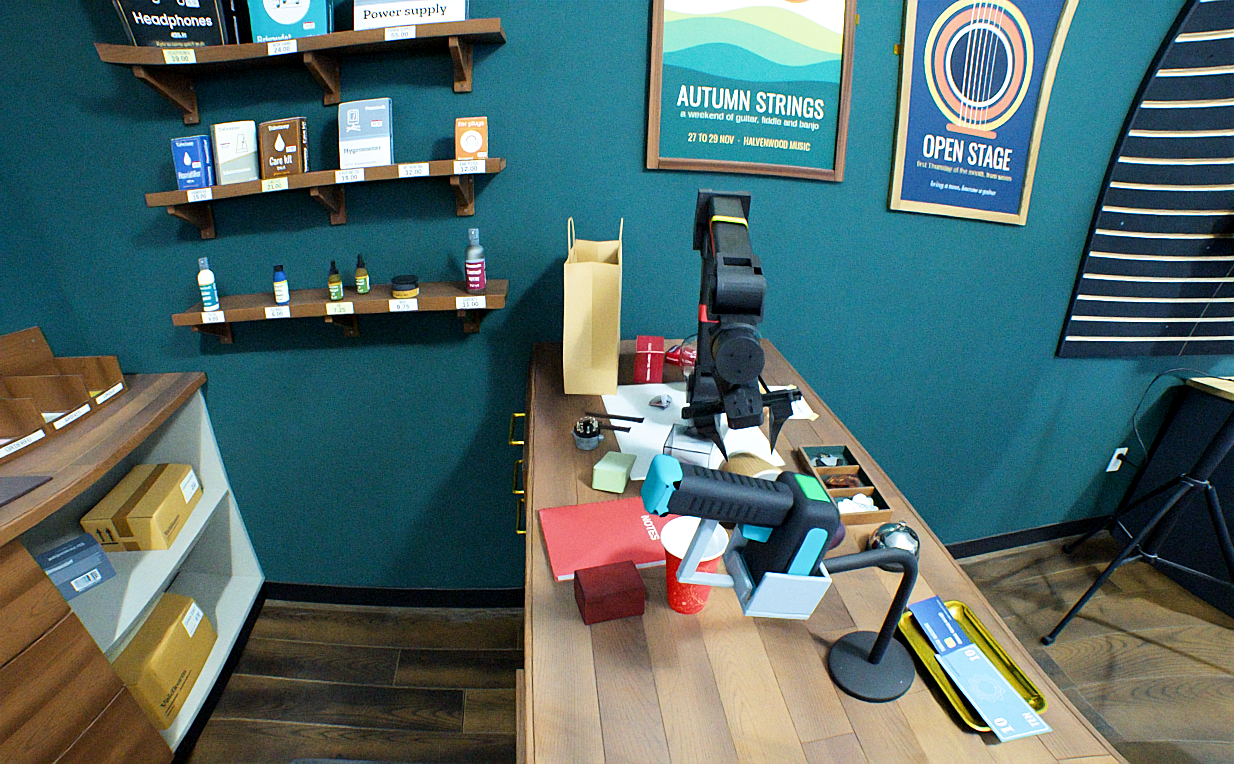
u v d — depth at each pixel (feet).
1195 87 4.515
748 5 3.976
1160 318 5.689
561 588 2.454
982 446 6.154
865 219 4.867
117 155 3.858
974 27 4.133
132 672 3.810
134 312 4.427
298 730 4.501
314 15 3.325
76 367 4.156
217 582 5.606
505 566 6.071
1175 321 5.680
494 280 4.732
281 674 5.047
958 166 4.681
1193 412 6.019
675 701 1.930
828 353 5.396
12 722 2.831
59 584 3.665
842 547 2.696
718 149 4.473
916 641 2.110
